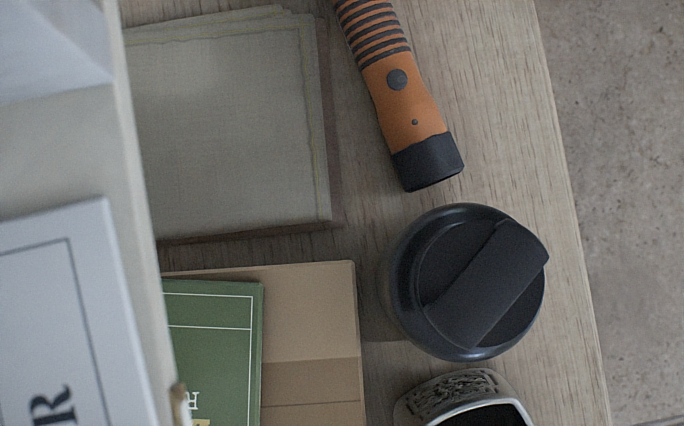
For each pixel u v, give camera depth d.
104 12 0.236
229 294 0.554
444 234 0.416
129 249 0.232
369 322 0.654
